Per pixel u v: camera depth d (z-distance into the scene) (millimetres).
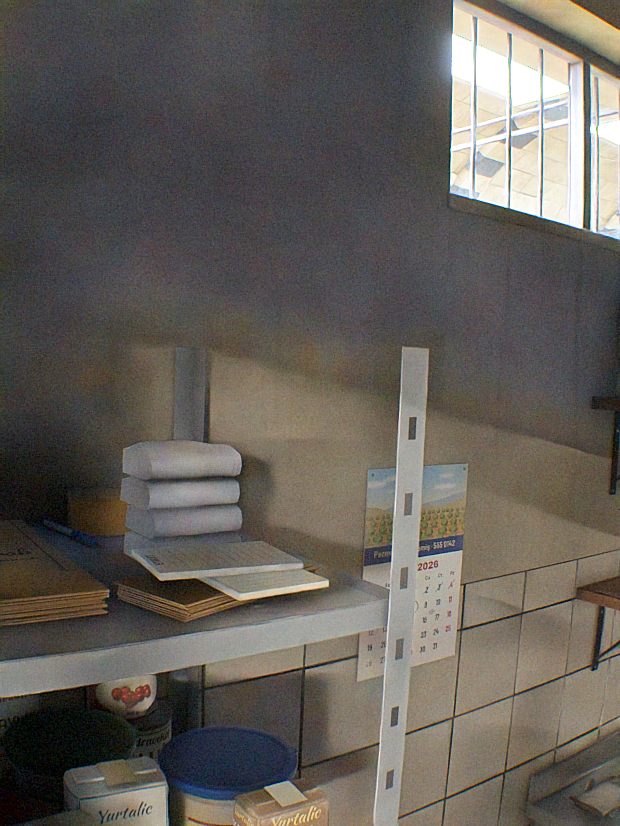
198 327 1166
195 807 807
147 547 837
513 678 1681
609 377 1816
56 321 1037
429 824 1560
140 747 984
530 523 1669
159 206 1115
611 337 1812
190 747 883
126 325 1098
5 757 931
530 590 1689
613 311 1811
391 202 1375
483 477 1565
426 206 1425
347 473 1354
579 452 1761
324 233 1292
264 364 1240
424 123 1411
